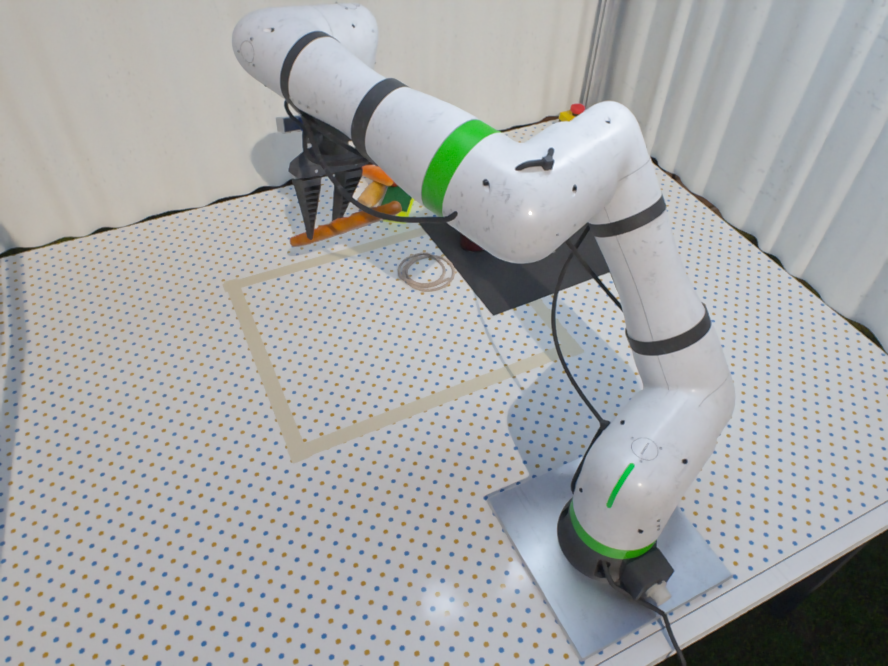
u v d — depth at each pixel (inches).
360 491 43.97
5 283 56.86
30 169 55.78
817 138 53.07
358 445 46.40
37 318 54.12
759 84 57.10
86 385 49.54
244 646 37.22
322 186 67.26
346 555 40.96
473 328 54.21
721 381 37.42
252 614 38.43
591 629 37.72
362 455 45.85
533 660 36.99
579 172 29.60
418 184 30.69
